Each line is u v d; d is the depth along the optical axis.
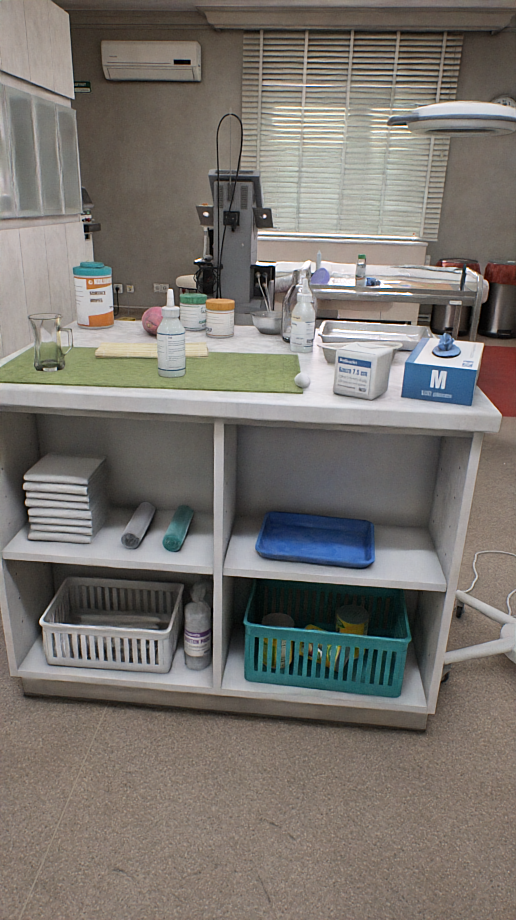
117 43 5.351
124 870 1.162
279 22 5.191
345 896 1.129
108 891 1.126
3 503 1.348
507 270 5.522
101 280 1.646
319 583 1.560
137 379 1.235
